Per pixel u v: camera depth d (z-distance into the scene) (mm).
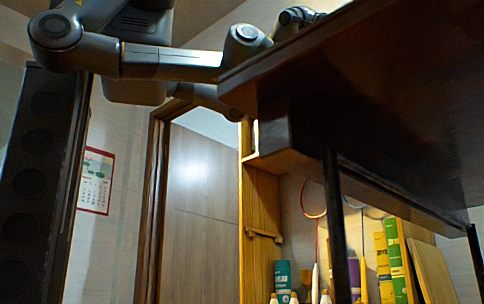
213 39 3106
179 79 823
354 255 1819
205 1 2953
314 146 602
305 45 512
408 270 1353
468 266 1521
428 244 1494
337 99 612
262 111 614
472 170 886
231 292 3412
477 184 970
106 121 3325
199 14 3071
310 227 2017
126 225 3097
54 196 796
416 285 1364
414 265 1354
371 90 590
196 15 3081
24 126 835
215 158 3708
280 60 535
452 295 1458
